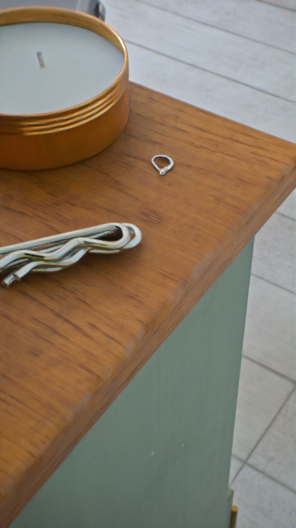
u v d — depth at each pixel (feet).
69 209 1.314
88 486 1.300
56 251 1.194
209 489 1.969
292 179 1.408
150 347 1.172
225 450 1.950
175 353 1.390
